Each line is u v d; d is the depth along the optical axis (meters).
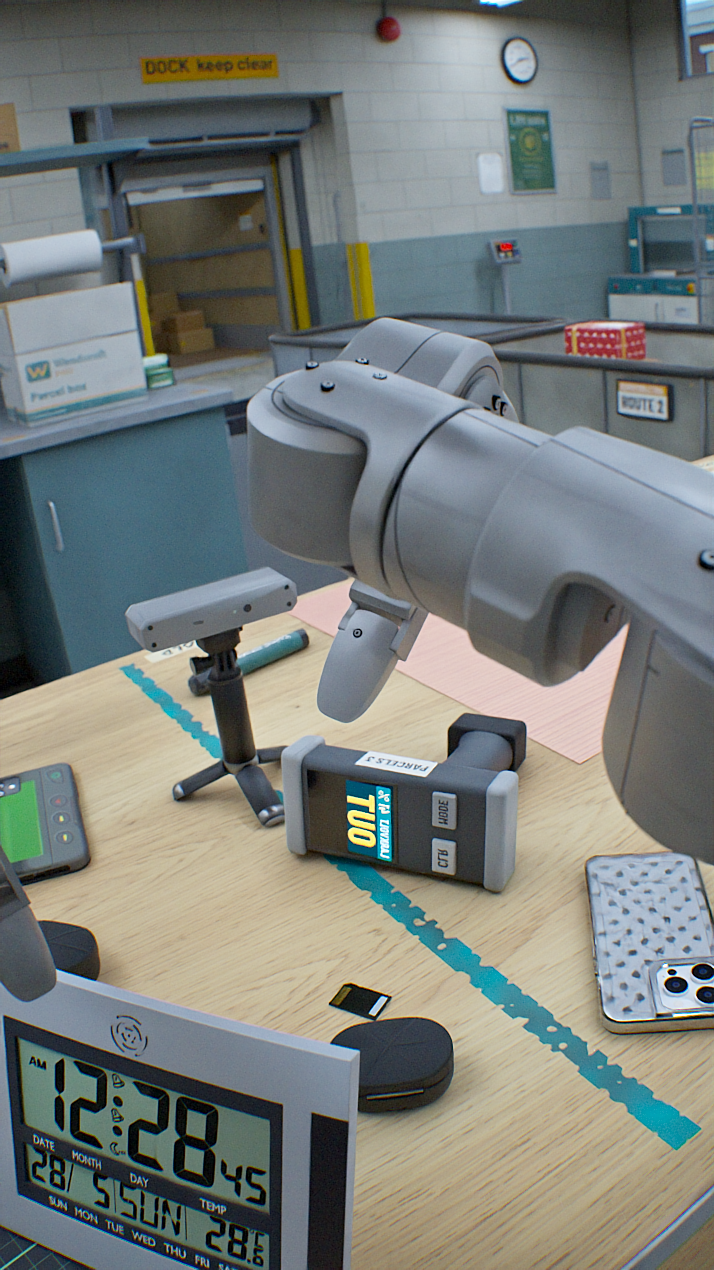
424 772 0.605
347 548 0.273
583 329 2.721
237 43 5.029
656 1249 0.358
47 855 0.666
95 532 2.416
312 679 0.920
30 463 2.268
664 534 0.205
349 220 5.885
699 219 6.826
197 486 2.549
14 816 0.719
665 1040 0.464
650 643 0.198
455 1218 0.383
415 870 0.618
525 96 6.287
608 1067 0.453
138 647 2.573
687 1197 0.374
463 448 0.240
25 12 4.323
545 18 6.196
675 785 0.204
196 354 11.989
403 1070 0.440
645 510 0.211
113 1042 0.353
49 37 4.436
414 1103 0.440
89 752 0.829
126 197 9.480
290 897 0.618
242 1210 0.333
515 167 6.405
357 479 0.260
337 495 0.263
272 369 9.614
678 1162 0.392
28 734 0.872
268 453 0.265
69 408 2.378
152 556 2.527
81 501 2.372
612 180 6.968
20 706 0.931
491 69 6.062
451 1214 0.385
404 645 0.356
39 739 0.861
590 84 6.594
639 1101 0.430
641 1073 0.446
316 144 10.083
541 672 0.236
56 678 2.658
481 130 6.157
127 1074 0.352
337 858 0.652
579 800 0.683
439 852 0.601
